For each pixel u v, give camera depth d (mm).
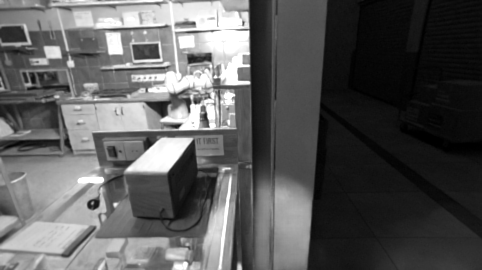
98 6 3492
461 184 2520
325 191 2487
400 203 2257
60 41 3737
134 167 685
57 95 3436
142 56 3653
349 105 5959
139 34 3670
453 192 2392
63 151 3582
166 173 652
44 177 2972
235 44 3675
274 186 981
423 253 1714
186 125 1855
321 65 826
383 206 2224
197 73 3423
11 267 544
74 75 3899
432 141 3632
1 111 4136
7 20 3665
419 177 2687
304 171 956
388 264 1637
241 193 1285
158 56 3646
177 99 3008
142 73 3856
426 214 2101
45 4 3547
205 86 2712
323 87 8262
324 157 2202
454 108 3132
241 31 3613
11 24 3569
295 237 1059
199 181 912
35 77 3917
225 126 1708
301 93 859
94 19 3620
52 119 4153
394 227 1965
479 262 1634
